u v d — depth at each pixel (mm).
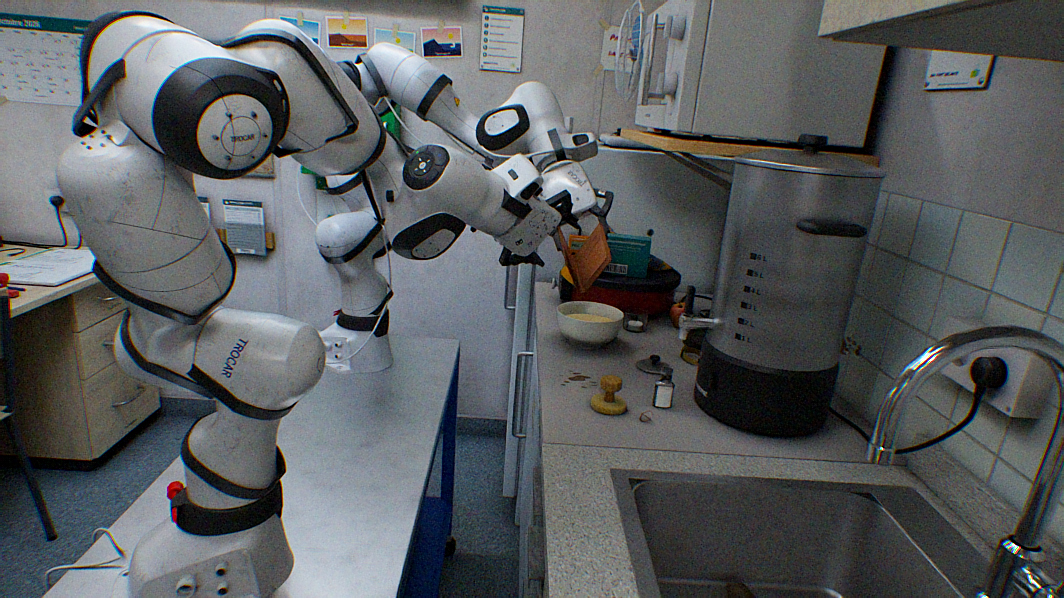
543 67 2300
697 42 1108
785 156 964
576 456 950
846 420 1126
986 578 714
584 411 1096
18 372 2160
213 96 515
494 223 942
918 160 1052
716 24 1098
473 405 2724
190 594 788
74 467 2296
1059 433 641
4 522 2011
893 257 1099
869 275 1173
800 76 1126
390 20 2246
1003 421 829
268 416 766
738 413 1060
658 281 1611
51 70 2281
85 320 2152
